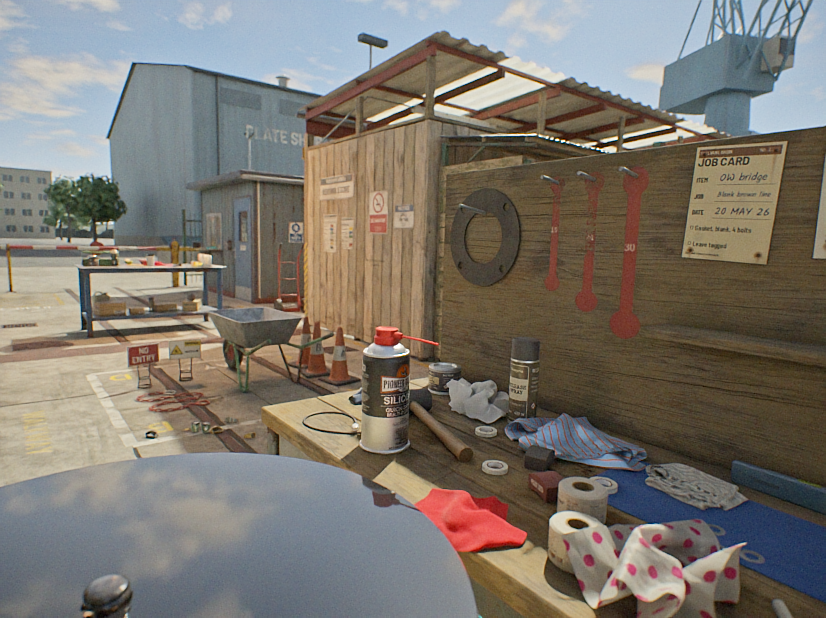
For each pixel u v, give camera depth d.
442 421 1.212
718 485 0.881
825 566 0.688
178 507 0.680
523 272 1.350
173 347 4.532
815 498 0.834
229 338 4.548
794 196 0.879
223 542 0.604
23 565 0.553
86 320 6.849
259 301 10.080
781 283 0.901
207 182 10.980
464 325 1.537
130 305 9.380
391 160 5.783
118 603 0.491
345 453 1.015
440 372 1.419
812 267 0.865
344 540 0.615
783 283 0.898
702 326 1.008
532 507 0.825
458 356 1.566
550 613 0.602
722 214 0.966
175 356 4.548
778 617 0.587
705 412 1.013
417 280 5.539
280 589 0.526
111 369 4.895
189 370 4.637
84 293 6.798
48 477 0.753
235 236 10.709
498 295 1.423
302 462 0.827
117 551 0.582
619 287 1.140
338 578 0.546
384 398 1.003
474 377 1.517
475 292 1.493
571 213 1.226
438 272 5.414
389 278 5.944
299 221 10.415
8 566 0.550
